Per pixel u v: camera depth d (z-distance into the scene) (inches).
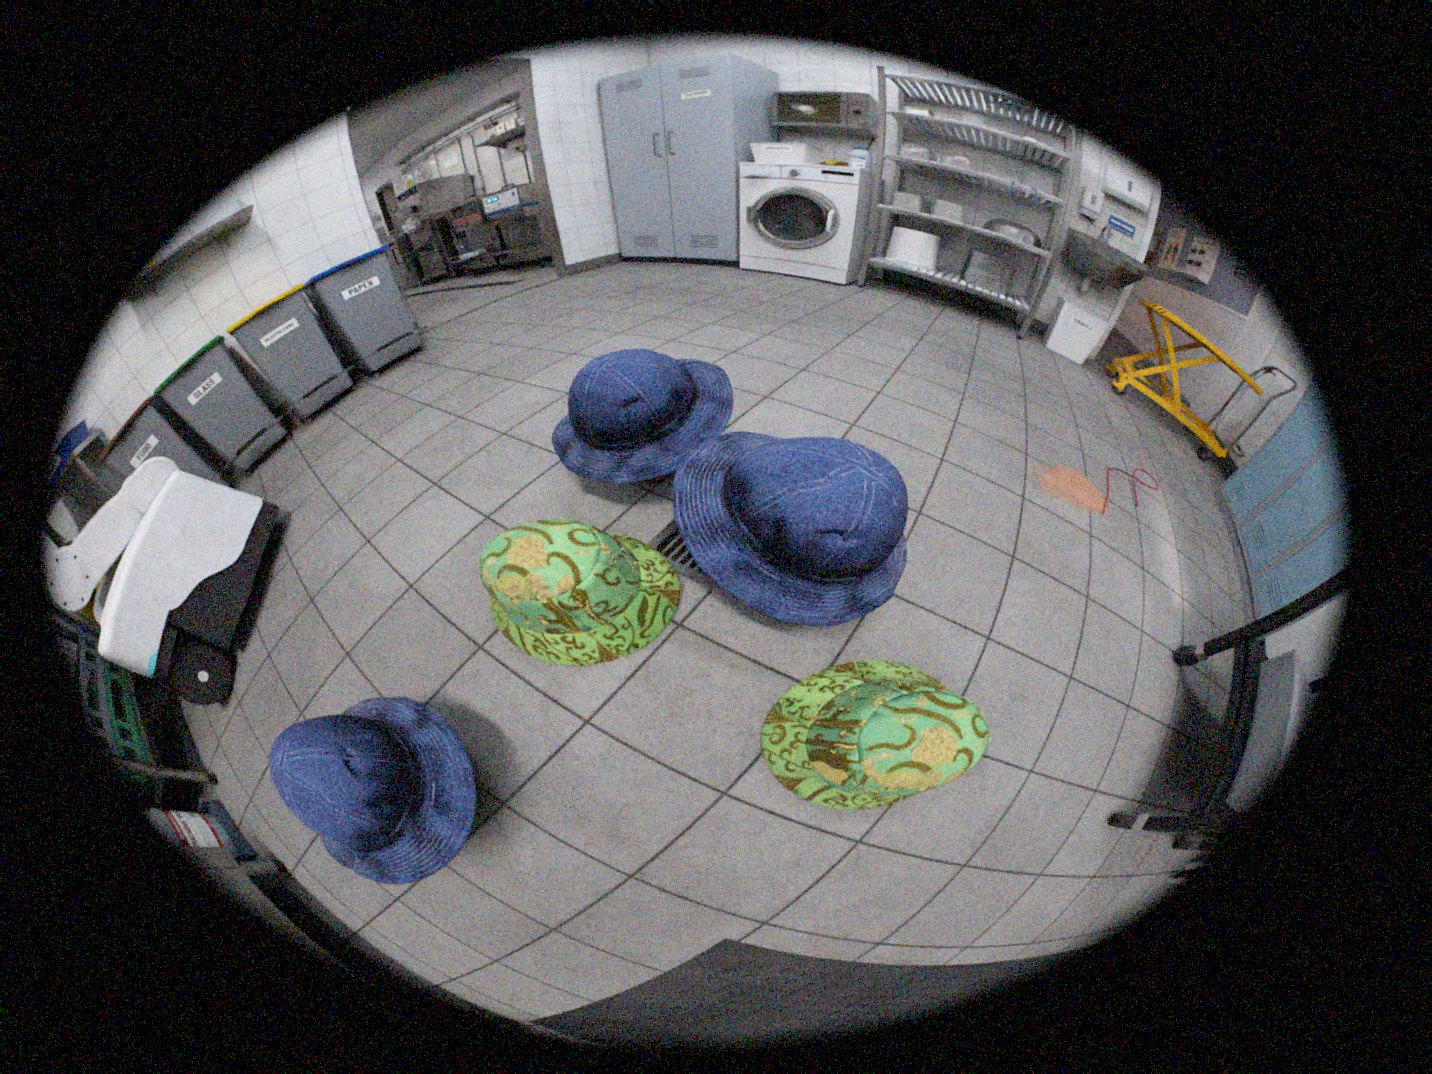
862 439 28.77
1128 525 23.13
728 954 7.76
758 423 29.98
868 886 10.57
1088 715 14.62
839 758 11.83
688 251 66.06
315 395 36.40
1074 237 22.55
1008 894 7.53
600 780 15.48
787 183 38.91
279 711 15.65
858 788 11.36
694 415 20.93
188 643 12.30
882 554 13.84
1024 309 42.55
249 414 28.00
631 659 19.43
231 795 8.93
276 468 32.73
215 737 12.24
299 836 9.19
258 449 32.35
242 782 10.47
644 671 19.03
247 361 27.78
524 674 18.89
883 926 8.18
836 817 13.73
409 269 96.76
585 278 66.36
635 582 18.56
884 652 19.01
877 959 5.97
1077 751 13.31
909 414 30.99
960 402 32.71
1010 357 42.04
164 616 9.98
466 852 11.92
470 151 46.64
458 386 37.35
